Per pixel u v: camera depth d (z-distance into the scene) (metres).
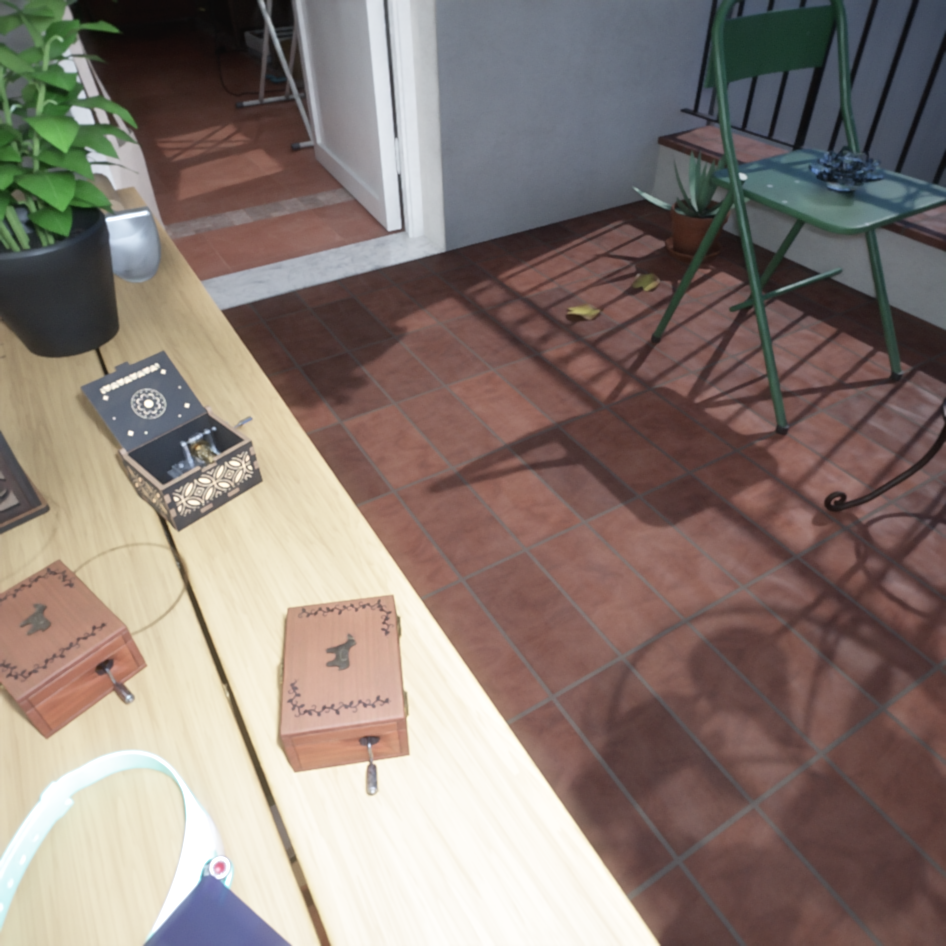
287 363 1.858
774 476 1.500
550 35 2.136
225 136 3.374
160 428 0.463
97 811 0.318
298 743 0.313
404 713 0.315
